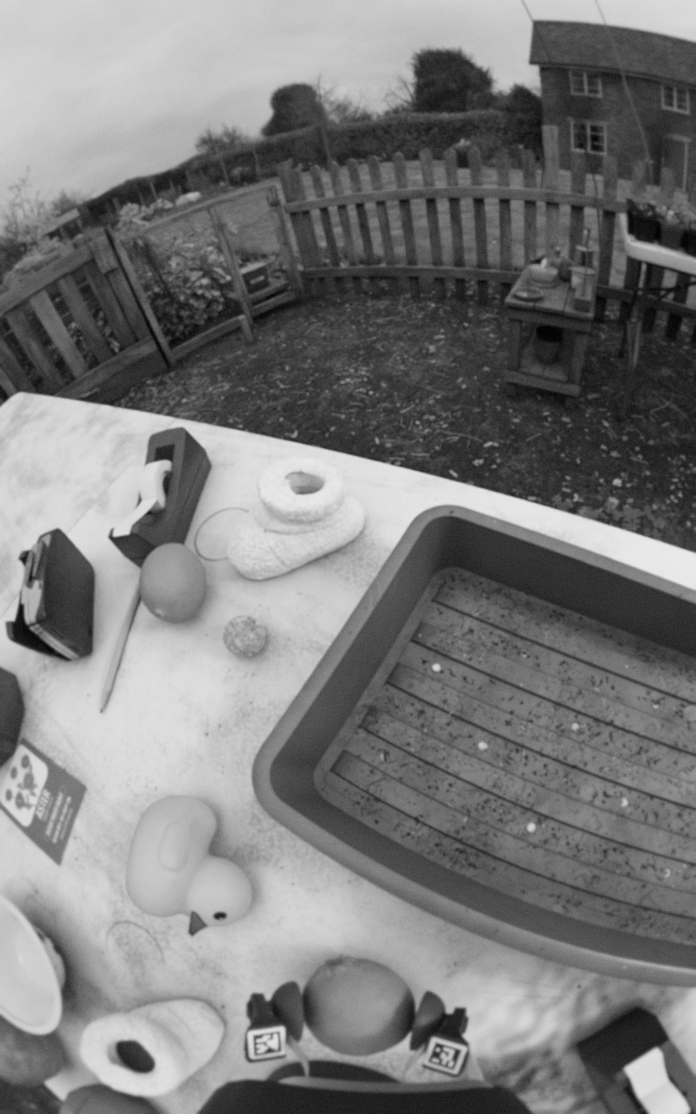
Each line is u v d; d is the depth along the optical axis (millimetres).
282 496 303
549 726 229
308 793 220
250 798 234
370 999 109
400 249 3339
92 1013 109
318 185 2037
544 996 113
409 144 12162
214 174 16216
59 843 211
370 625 255
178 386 2284
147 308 2160
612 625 259
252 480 434
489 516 280
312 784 233
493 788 211
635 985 97
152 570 296
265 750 206
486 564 299
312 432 1699
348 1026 95
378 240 3737
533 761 218
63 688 308
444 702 253
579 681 243
